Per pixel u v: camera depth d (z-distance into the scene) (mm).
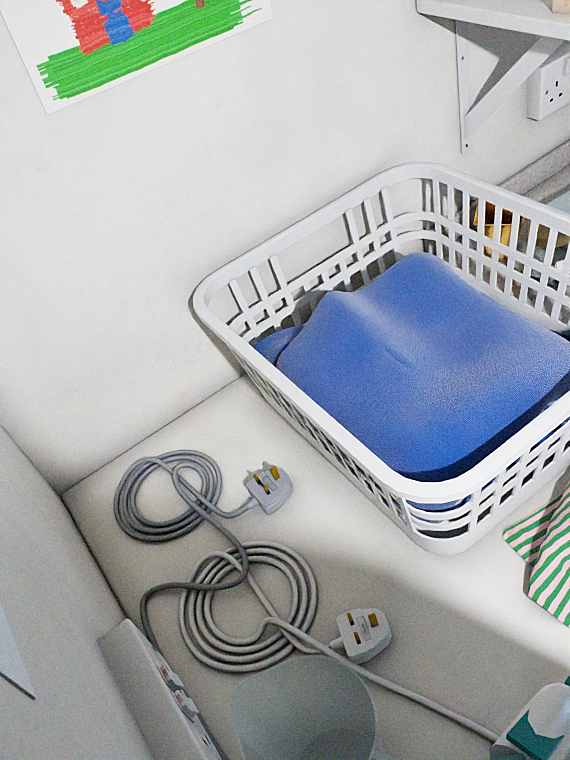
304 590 778
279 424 977
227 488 916
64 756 301
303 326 931
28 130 714
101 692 447
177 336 961
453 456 666
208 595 801
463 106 1054
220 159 861
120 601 831
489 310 810
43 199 758
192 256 909
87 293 847
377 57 921
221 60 797
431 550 768
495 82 1074
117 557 877
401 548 796
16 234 760
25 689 304
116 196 806
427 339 815
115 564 870
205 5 754
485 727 645
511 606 720
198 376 1021
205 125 826
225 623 779
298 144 918
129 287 877
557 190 1226
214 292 925
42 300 817
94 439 967
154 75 761
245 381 1056
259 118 864
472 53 1016
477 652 695
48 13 670
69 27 687
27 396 870
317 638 743
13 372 842
